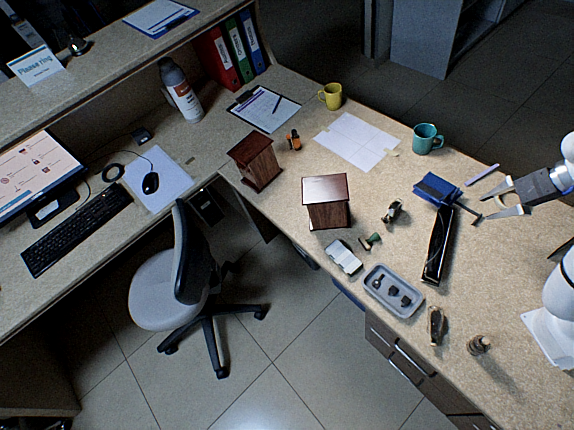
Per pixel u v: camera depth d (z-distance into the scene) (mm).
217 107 1587
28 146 1222
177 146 1477
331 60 2967
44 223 1352
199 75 1755
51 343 1848
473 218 1012
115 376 1722
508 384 763
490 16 2641
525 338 808
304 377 1551
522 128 2133
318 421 1443
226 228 2128
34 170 1274
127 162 1480
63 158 1320
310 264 1773
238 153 1117
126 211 1308
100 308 1969
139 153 1500
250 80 1653
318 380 1532
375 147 1250
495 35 2726
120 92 1532
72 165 1355
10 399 1355
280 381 1560
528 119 2165
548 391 742
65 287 1162
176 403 1592
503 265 916
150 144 1522
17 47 4393
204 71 1762
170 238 2168
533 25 2706
